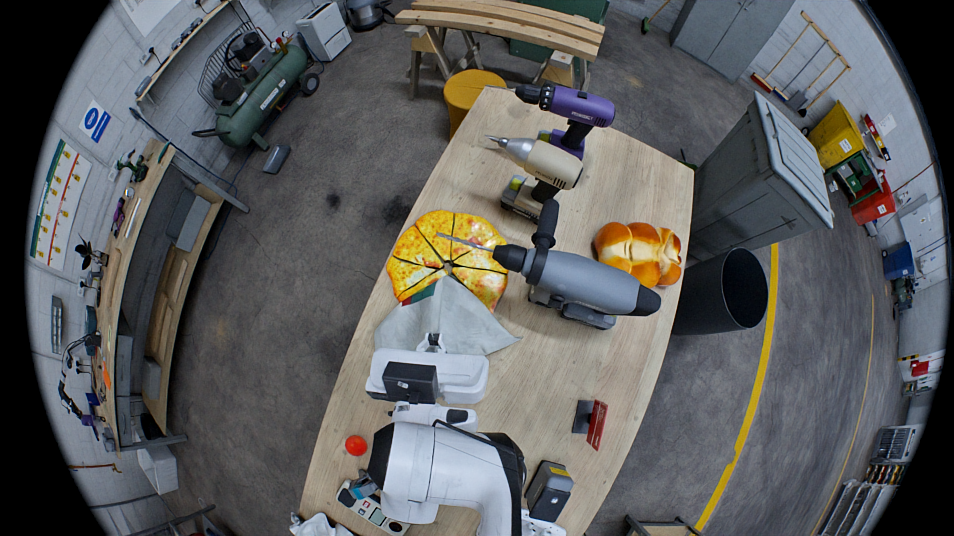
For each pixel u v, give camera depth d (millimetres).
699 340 1498
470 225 673
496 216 696
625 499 1274
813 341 1459
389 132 1806
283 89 1635
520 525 201
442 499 245
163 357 1156
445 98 1410
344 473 546
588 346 627
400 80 1935
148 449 885
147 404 1052
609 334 633
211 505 1055
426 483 242
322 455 555
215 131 1358
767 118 712
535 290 550
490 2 1210
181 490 1051
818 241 1694
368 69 1984
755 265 1027
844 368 1354
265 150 1784
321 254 1605
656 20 2219
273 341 1476
